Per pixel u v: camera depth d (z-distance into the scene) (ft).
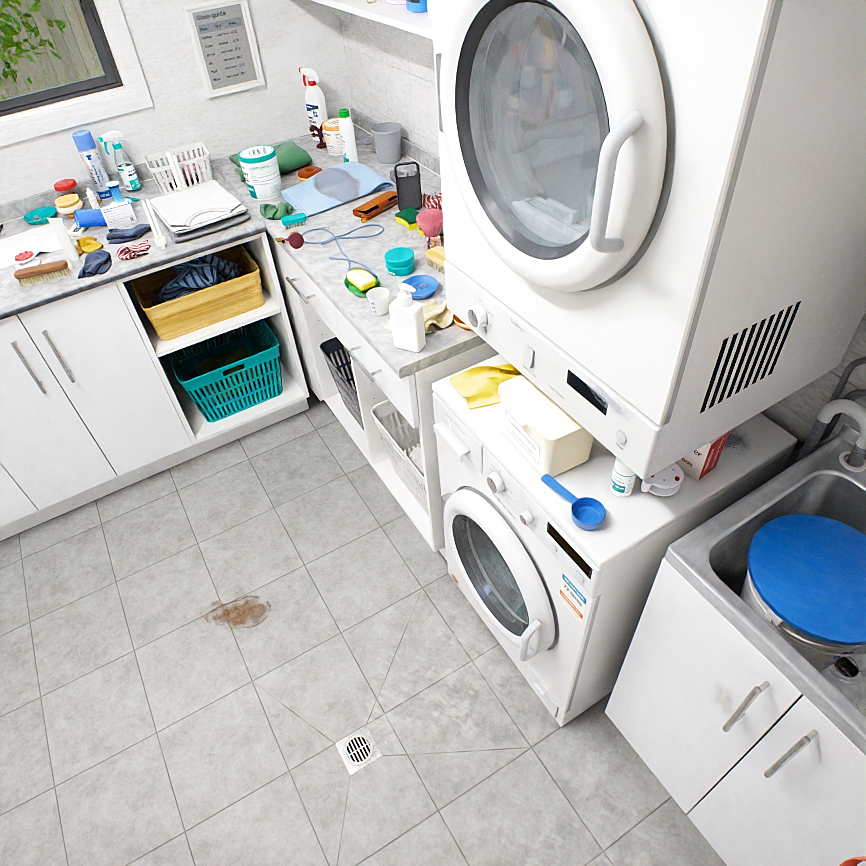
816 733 2.976
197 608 6.681
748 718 3.463
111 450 7.321
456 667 6.060
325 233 6.333
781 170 2.212
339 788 5.334
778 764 3.148
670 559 3.521
